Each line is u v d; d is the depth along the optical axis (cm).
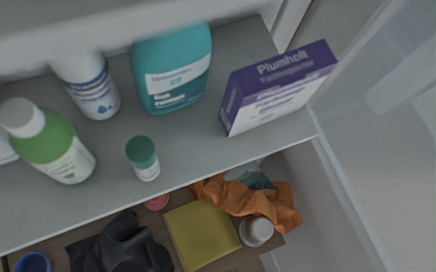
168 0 13.1
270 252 145.7
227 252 83.1
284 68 39.8
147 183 47.8
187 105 50.8
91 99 42.8
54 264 81.2
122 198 46.9
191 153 49.7
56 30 12.4
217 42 55.8
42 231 44.8
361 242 72.8
